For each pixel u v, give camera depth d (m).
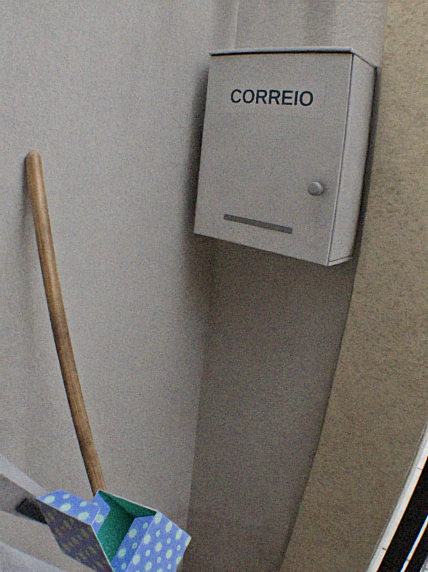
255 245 0.785
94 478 0.626
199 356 1.056
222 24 0.822
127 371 0.877
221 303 1.009
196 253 0.950
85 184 0.690
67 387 0.613
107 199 0.733
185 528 1.236
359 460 0.829
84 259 0.728
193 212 0.909
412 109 0.659
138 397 0.922
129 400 0.902
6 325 0.640
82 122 0.652
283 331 0.919
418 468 1.930
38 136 0.601
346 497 0.859
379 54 0.689
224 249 0.979
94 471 0.625
